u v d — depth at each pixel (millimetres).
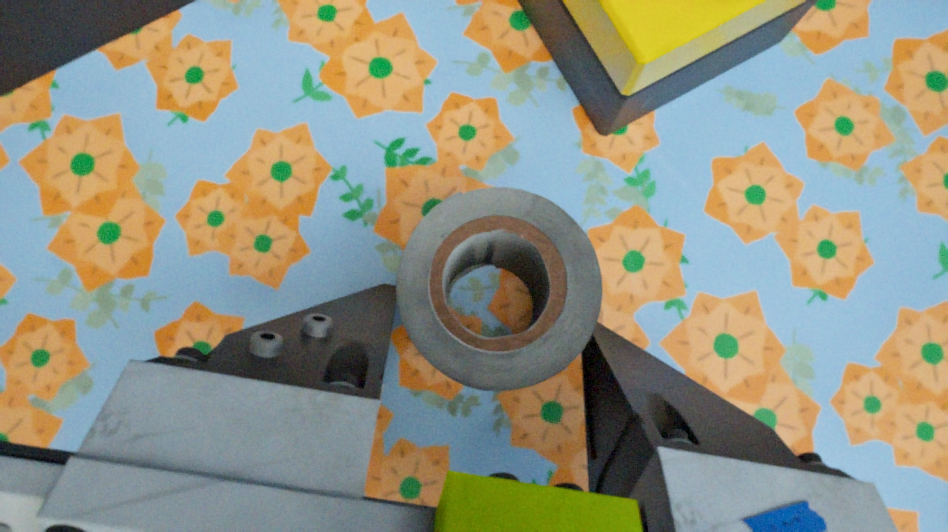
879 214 223
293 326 150
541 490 103
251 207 222
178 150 225
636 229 222
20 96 228
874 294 219
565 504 102
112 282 218
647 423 141
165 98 228
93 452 106
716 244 221
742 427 148
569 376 214
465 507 98
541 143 227
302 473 110
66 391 213
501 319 217
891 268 221
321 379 130
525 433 211
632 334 217
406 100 229
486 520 98
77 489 100
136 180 224
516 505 100
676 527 117
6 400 212
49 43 218
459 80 230
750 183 225
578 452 211
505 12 234
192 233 221
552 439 211
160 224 221
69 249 220
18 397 212
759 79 231
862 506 128
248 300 218
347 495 109
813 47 233
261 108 228
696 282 219
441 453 210
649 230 222
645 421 141
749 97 230
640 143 227
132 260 219
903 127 228
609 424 158
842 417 213
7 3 196
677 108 229
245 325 216
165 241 220
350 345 148
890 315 218
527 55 232
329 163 225
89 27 220
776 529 120
